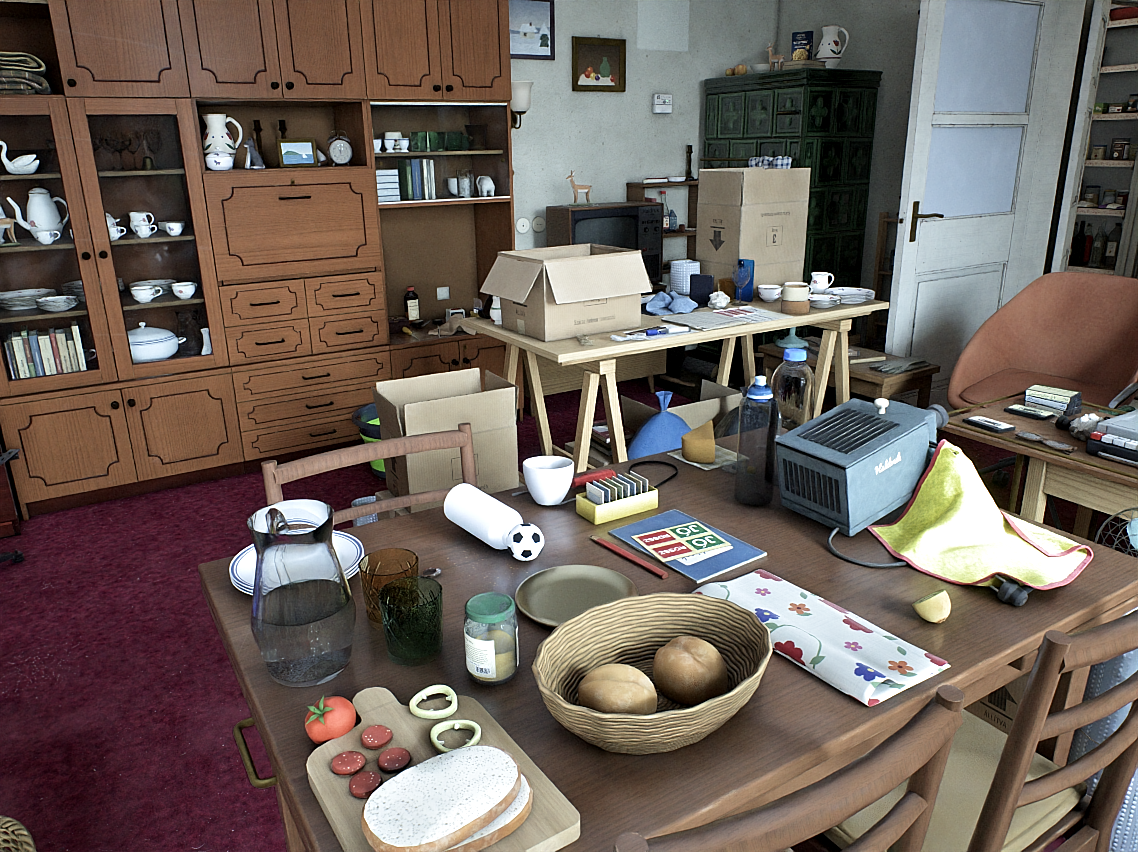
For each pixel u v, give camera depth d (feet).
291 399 12.125
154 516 10.852
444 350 13.180
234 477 12.109
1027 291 10.211
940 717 2.411
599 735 2.699
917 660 3.281
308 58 11.089
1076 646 2.739
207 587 3.984
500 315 9.680
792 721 2.976
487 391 8.443
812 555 4.171
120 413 10.991
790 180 10.940
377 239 12.218
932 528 4.148
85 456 10.908
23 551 9.948
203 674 7.535
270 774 6.306
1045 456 5.964
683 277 11.279
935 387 13.140
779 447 4.489
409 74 11.828
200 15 10.317
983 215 12.578
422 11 11.689
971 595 3.774
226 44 10.549
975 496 4.230
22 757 6.520
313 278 11.889
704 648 3.093
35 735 6.768
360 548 4.130
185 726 6.851
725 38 16.195
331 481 11.897
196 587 9.054
